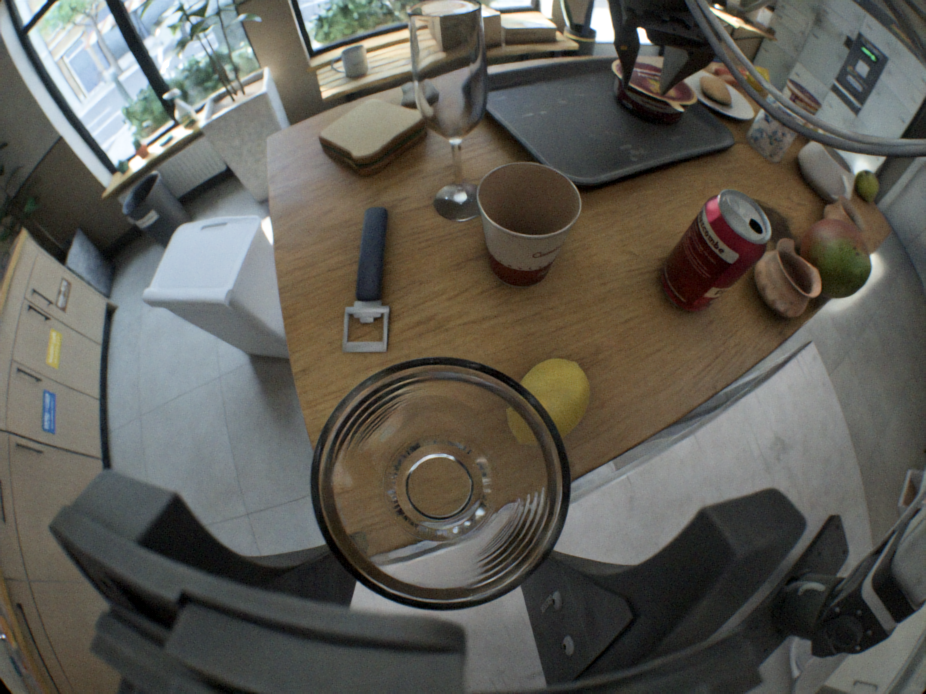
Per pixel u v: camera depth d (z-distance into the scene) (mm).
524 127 419
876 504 872
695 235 248
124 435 1215
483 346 311
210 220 913
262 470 1172
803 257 298
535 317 320
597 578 67
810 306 313
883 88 808
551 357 305
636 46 189
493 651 199
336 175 403
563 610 80
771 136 379
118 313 1493
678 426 555
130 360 1370
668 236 351
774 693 129
